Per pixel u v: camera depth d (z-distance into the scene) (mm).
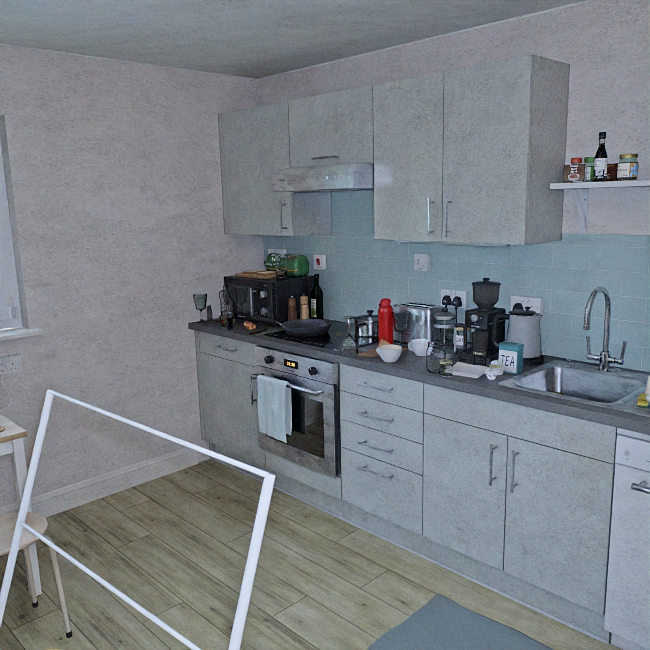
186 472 3944
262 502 809
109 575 2871
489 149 2608
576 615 2431
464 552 2690
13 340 3207
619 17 2479
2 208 3179
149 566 2934
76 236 3363
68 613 2611
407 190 2936
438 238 2854
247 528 3252
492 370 2548
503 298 3018
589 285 2715
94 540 3173
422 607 2575
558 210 2725
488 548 2598
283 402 3239
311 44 3165
